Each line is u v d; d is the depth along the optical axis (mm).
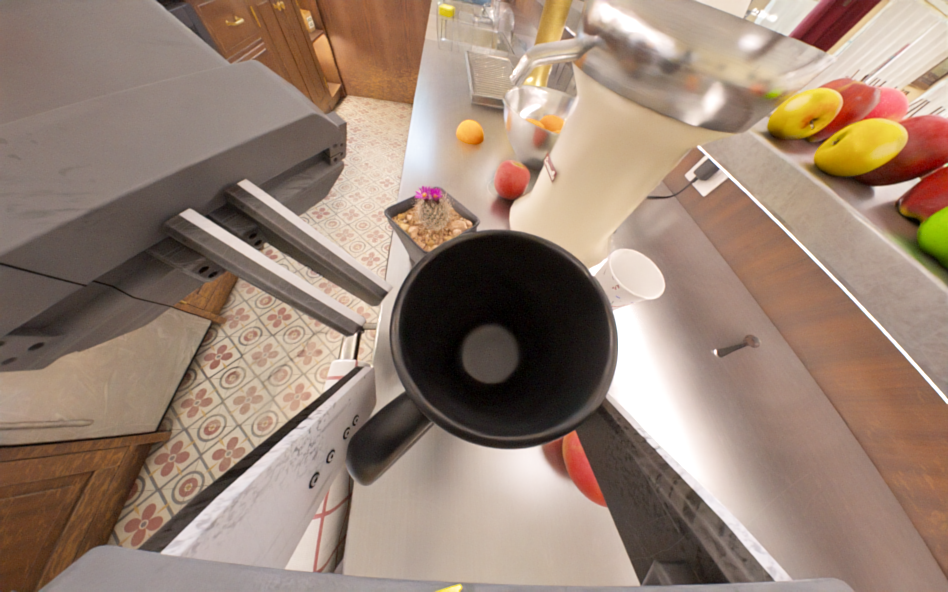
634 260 287
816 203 210
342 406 65
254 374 929
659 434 251
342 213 1464
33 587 460
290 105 69
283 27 1349
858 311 293
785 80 126
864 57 2243
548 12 588
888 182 234
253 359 956
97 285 57
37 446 491
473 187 427
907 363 255
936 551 224
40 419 495
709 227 478
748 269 413
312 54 1667
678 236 462
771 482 243
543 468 217
